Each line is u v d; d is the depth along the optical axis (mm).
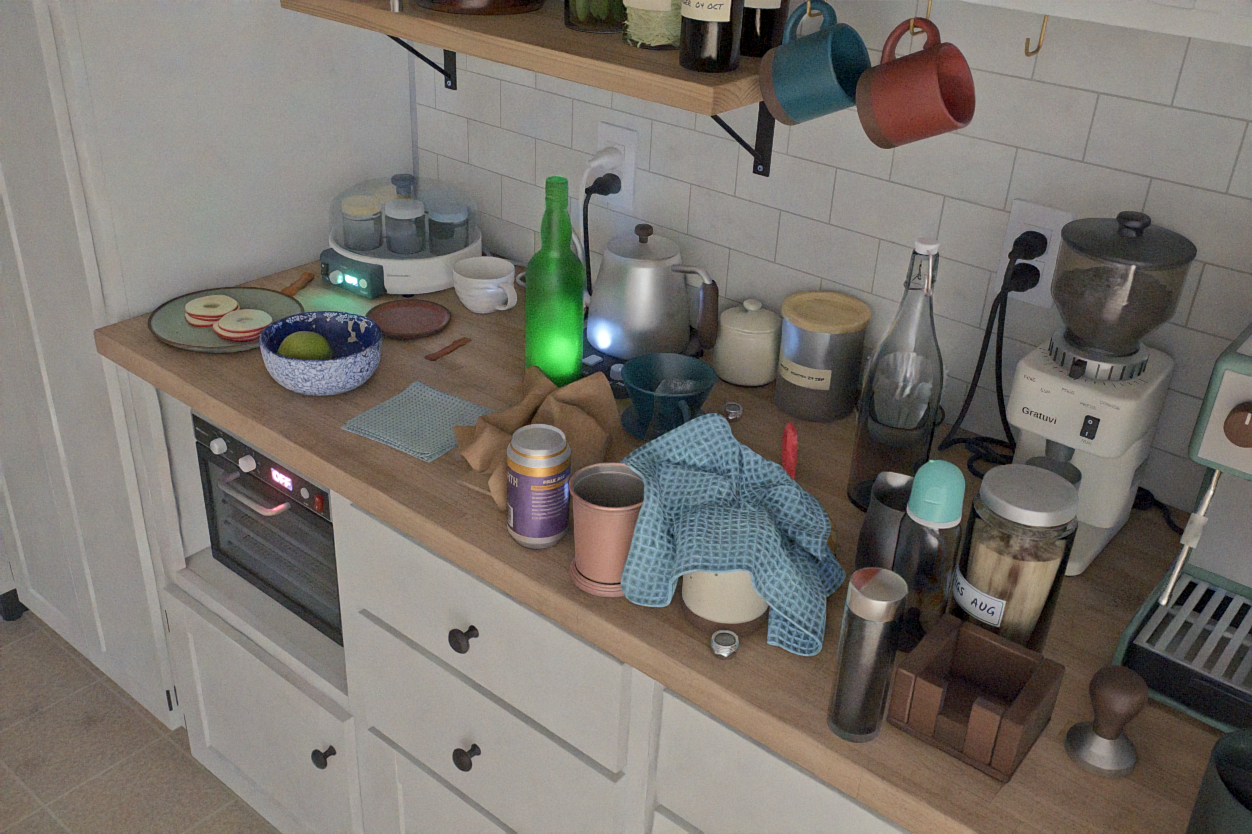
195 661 1916
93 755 2189
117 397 1793
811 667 1108
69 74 1555
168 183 1708
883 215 1490
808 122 1512
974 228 1418
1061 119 1308
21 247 1813
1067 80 1289
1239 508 1111
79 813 2071
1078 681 1108
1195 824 897
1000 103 1345
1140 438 1244
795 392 1514
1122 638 1073
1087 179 1312
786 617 1097
